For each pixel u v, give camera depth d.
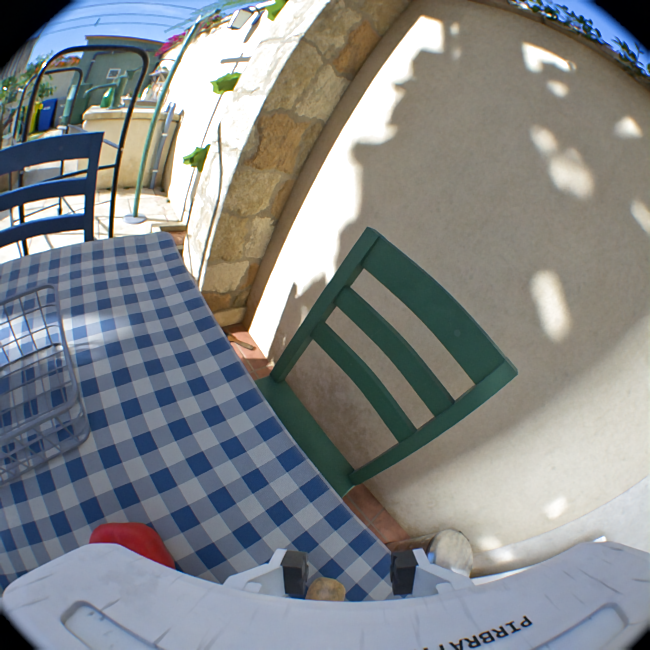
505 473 0.697
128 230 1.520
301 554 0.095
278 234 1.131
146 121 1.483
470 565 0.649
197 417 0.308
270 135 0.736
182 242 1.308
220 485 0.265
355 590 0.232
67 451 0.182
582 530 0.484
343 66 0.607
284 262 1.146
